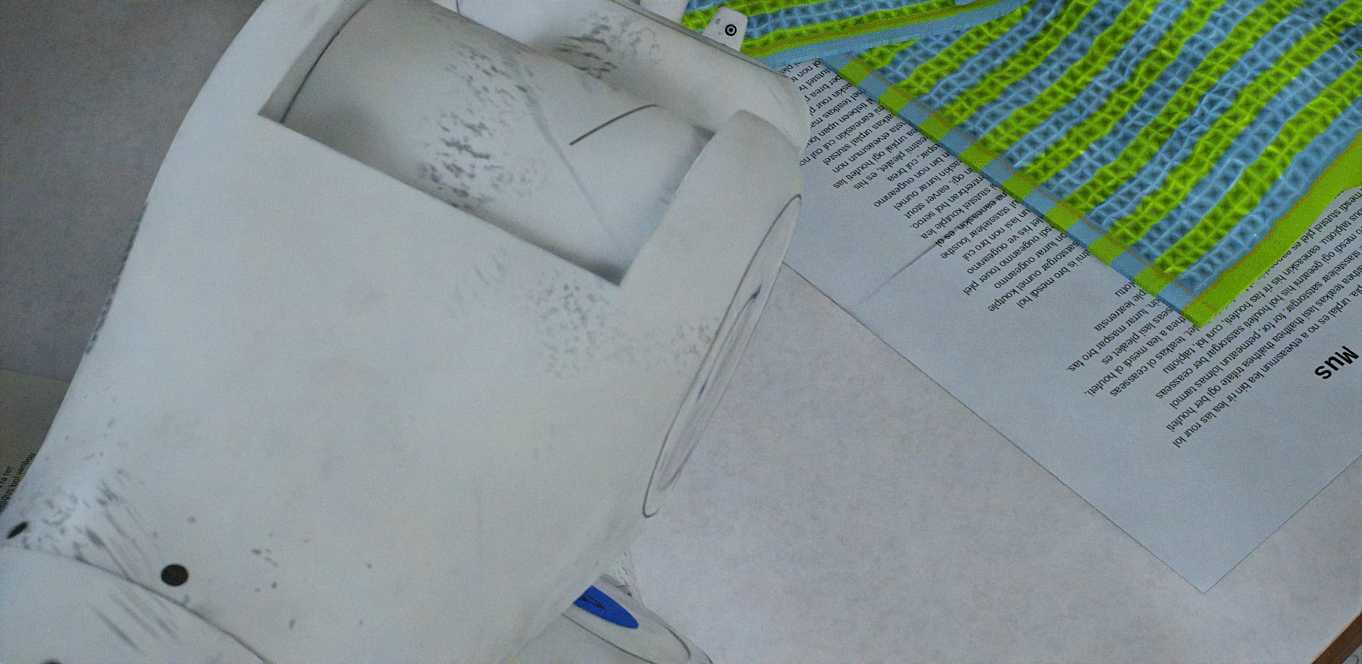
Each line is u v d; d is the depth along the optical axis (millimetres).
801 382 747
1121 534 707
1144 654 680
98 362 376
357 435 361
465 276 378
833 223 789
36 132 828
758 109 469
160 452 356
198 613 338
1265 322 756
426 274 377
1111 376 744
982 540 707
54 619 333
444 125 401
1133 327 756
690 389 398
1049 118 812
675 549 709
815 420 737
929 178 800
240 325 369
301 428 361
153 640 333
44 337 769
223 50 851
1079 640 684
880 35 837
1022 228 784
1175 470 721
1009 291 767
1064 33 833
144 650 332
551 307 377
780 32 840
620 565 566
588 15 461
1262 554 701
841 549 707
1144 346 751
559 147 402
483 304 376
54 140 825
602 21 460
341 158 386
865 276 773
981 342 754
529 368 372
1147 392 740
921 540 708
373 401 365
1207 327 755
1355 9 842
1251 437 727
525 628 391
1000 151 803
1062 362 748
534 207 397
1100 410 736
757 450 731
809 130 491
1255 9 813
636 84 458
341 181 384
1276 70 797
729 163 399
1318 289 764
